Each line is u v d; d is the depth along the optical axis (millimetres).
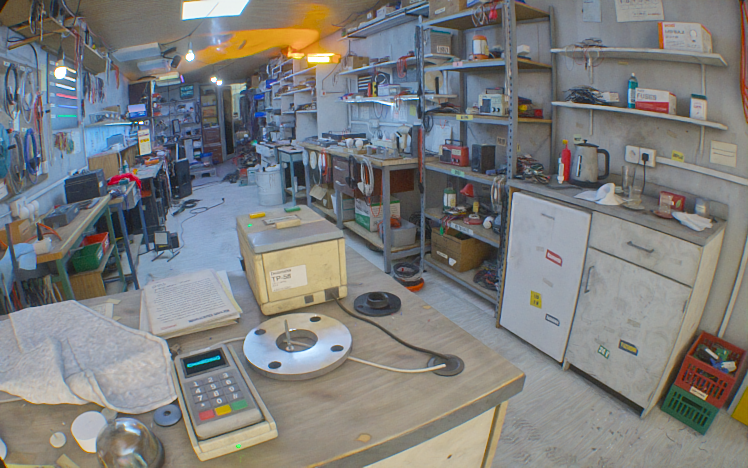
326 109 4558
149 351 472
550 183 1866
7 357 395
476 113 2341
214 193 6145
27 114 1560
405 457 446
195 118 9120
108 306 620
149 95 6076
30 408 322
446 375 469
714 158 1259
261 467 326
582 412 1473
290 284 611
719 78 1123
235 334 564
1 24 971
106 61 2772
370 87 3815
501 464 1270
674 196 1387
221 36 4073
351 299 676
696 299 1201
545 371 1800
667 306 1206
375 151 3164
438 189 3342
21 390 323
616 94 1616
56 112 2123
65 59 2194
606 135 1816
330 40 4814
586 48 1580
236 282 742
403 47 3369
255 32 4166
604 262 1481
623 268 1393
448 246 2767
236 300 670
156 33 3214
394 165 2798
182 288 665
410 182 3465
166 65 4968
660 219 1257
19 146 1410
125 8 2169
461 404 418
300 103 5330
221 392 375
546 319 1854
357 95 4095
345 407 420
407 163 2805
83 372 382
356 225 3689
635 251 1329
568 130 2045
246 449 348
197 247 3671
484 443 533
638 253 1317
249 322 599
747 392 1074
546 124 2170
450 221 2617
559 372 1776
